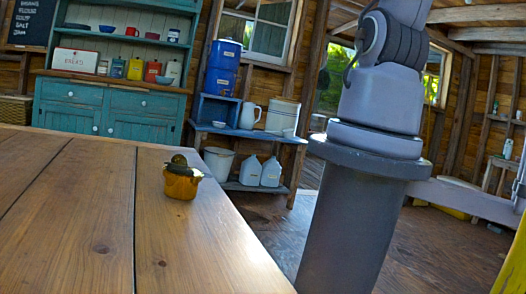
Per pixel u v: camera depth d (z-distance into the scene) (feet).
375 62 1.267
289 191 9.444
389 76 1.191
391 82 1.190
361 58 1.334
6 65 7.818
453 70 13.198
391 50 1.204
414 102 1.211
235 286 1.076
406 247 7.803
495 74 11.848
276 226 8.102
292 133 9.011
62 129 7.051
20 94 7.762
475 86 13.060
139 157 2.483
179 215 1.589
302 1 9.905
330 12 16.851
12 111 6.758
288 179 11.103
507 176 11.077
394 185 1.241
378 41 1.218
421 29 1.225
